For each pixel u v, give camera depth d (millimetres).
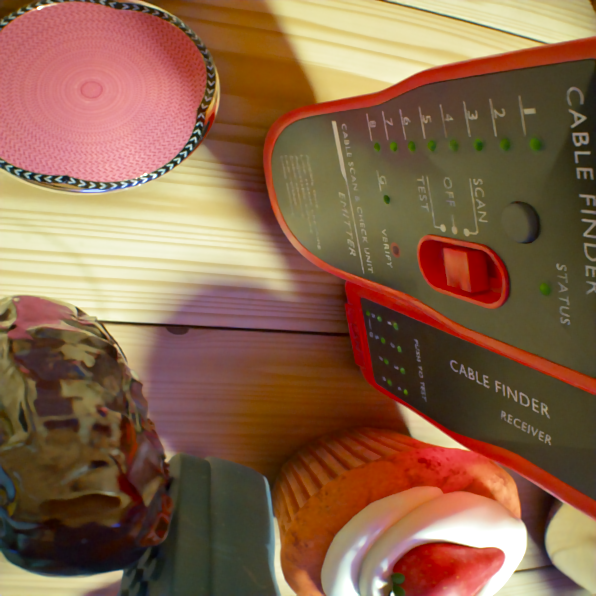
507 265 96
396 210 122
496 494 198
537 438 139
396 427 242
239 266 207
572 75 71
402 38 203
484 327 107
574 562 255
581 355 86
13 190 180
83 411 61
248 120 196
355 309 212
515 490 207
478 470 196
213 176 197
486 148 91
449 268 111
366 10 197
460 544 182
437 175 105
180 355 209
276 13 189
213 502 69
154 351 206
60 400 62
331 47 197
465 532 177
